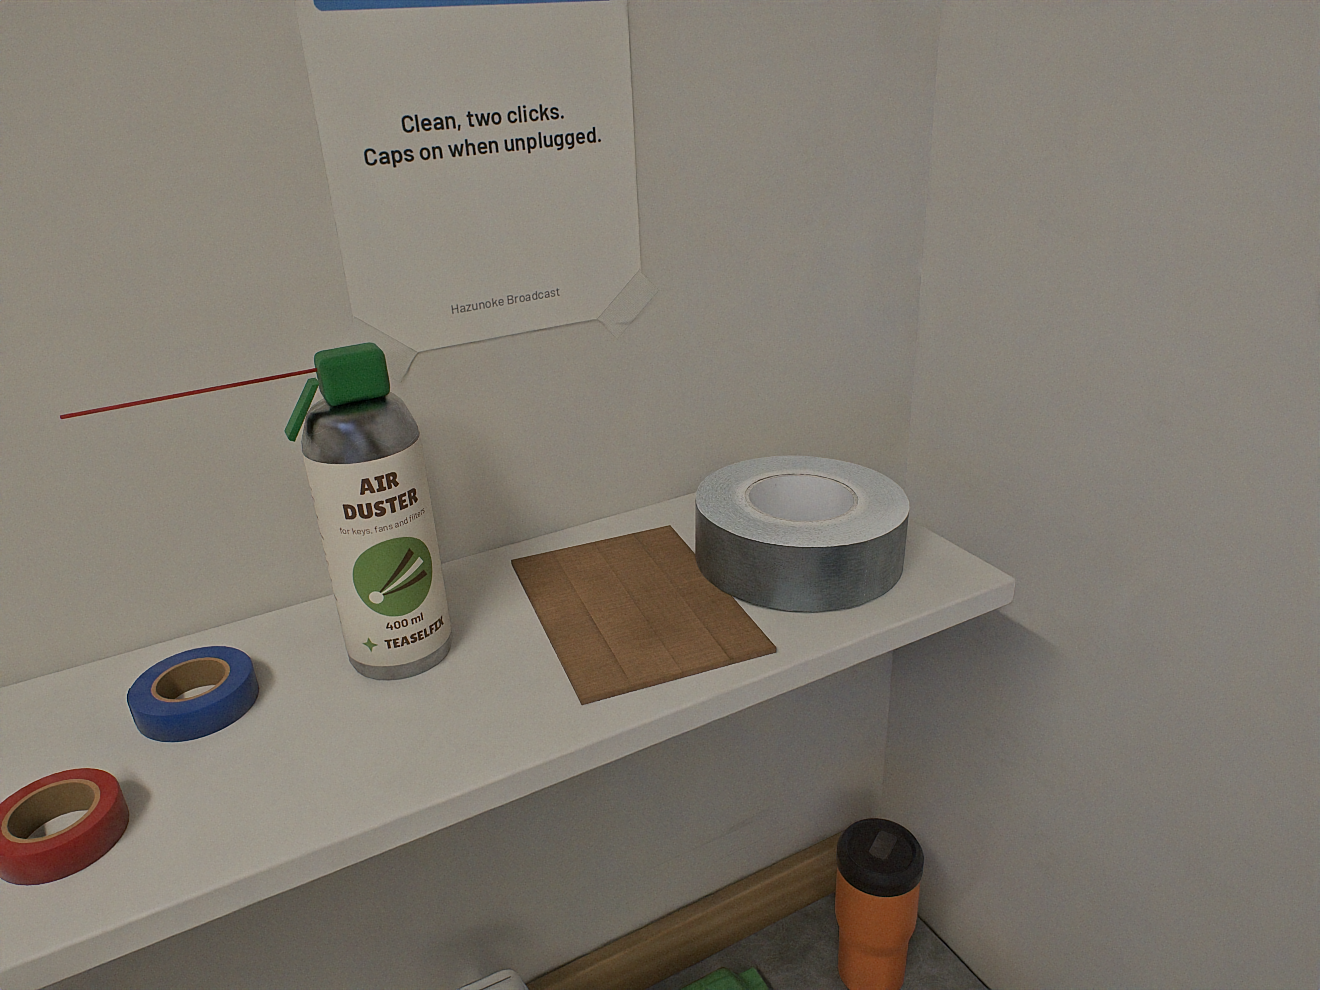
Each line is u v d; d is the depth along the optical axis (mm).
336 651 619
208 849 471
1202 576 671
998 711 892
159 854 470
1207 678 687
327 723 554
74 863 459
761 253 756
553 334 696
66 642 613
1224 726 684
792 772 1009
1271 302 584
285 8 544
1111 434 709
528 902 894
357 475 527
